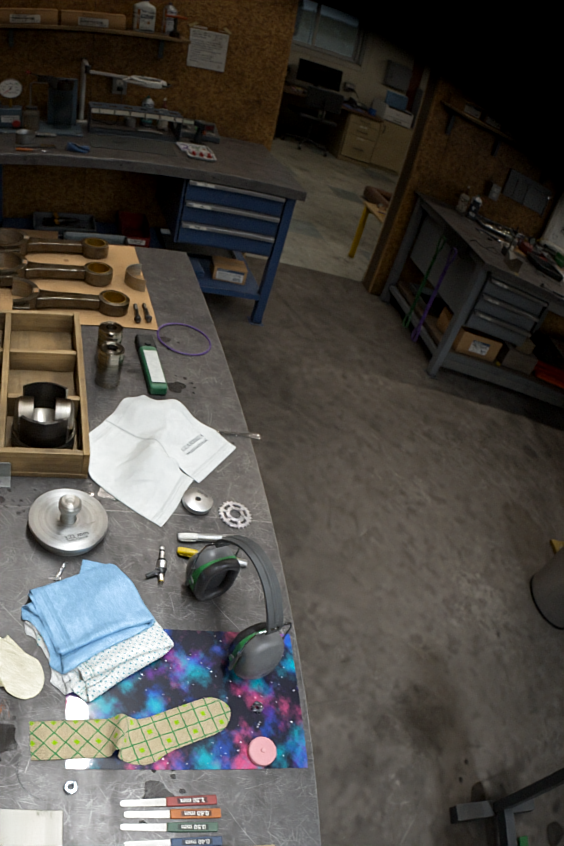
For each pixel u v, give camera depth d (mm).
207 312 1588
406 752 1927
